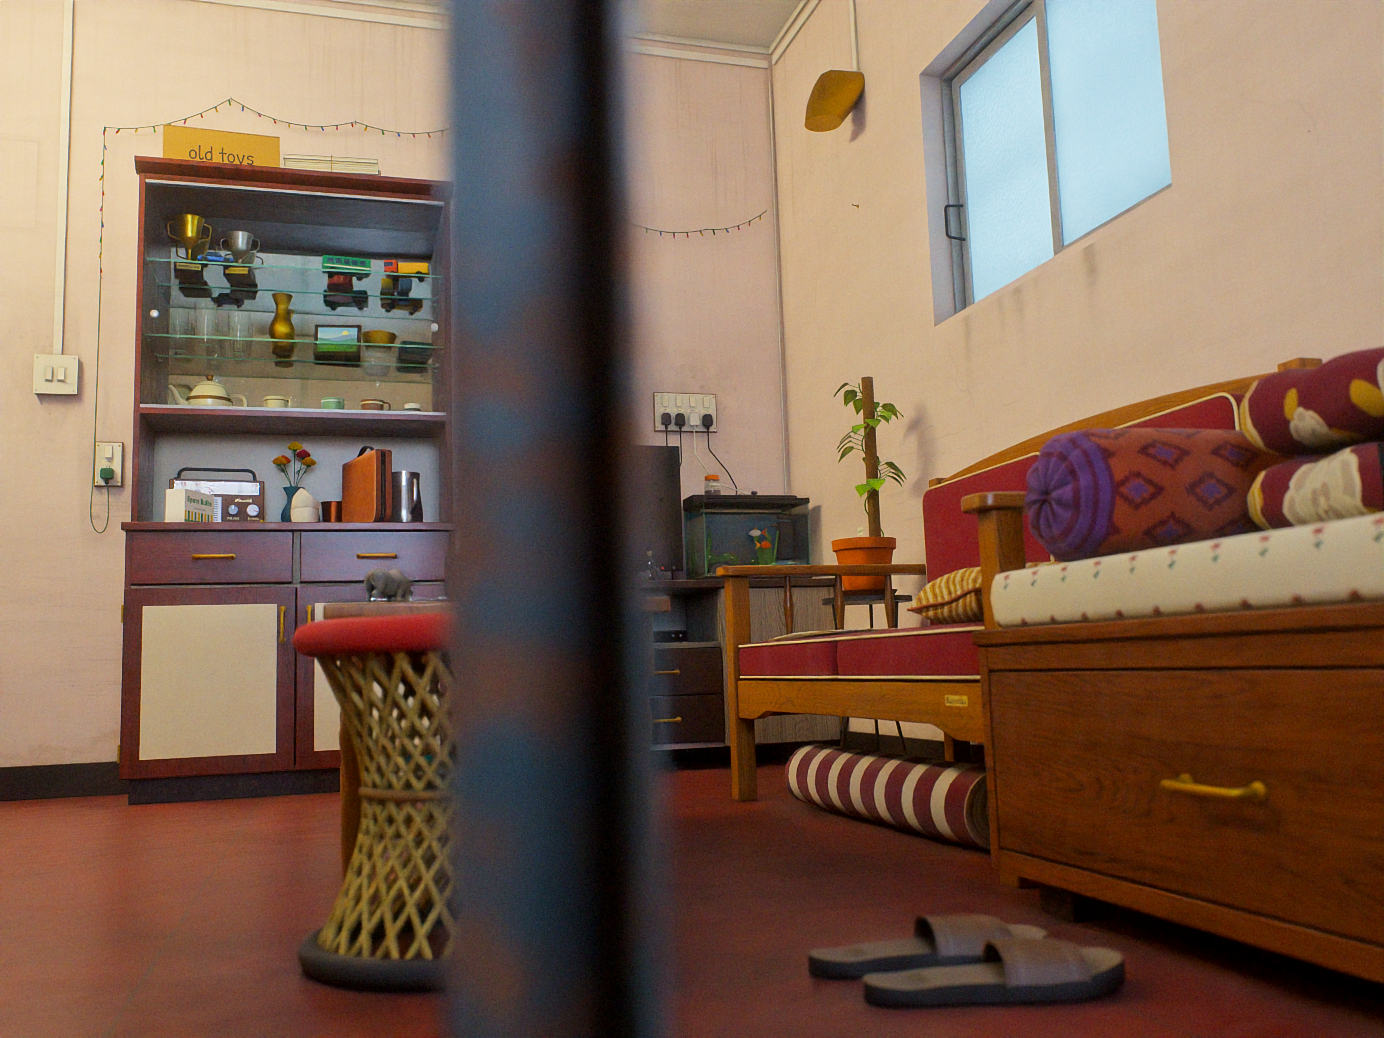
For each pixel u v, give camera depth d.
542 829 0.200
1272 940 1.100
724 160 4.475
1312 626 1.048
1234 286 2.208
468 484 0.204
